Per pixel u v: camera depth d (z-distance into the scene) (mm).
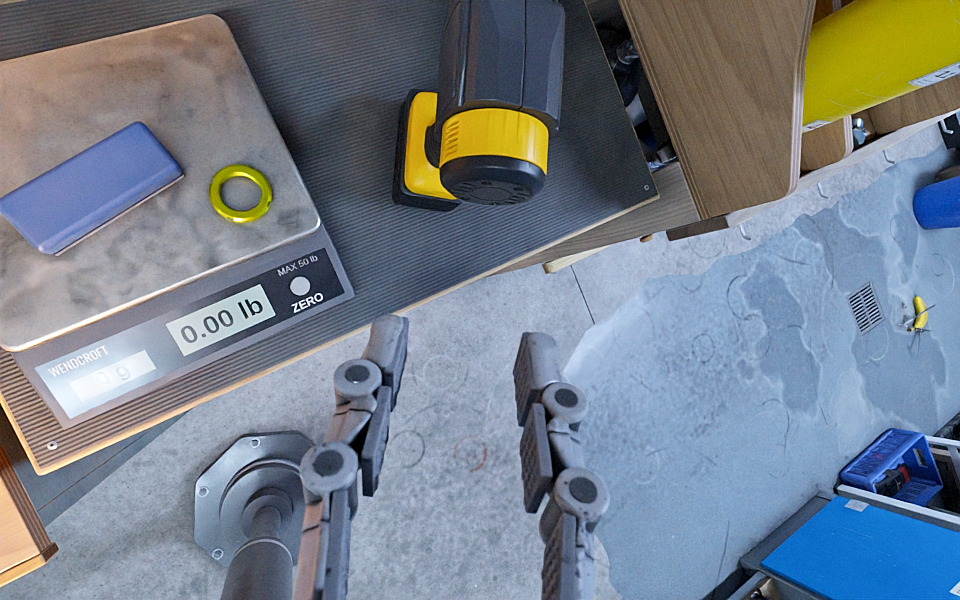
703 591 1817
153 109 437
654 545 1758
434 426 1517
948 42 433
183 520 1276
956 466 2087
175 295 448
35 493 492
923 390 2325
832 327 2143
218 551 1249
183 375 476
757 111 547
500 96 322
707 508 1848
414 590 1464
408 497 1476
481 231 591
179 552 1268
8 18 447
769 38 506
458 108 336
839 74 509
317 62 538
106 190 393
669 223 725
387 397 151
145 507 1249
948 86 688
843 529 1798
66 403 424
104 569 1212
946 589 1452
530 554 1597
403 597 1452
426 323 1530
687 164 656
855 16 488
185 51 448
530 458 151
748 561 1856
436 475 1509
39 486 503
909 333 2318
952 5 418
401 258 556
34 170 404
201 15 502
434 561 1490
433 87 583
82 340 422
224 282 463
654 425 1792
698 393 1870
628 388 1764
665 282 1853
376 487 148
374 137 555
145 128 406
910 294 2339
